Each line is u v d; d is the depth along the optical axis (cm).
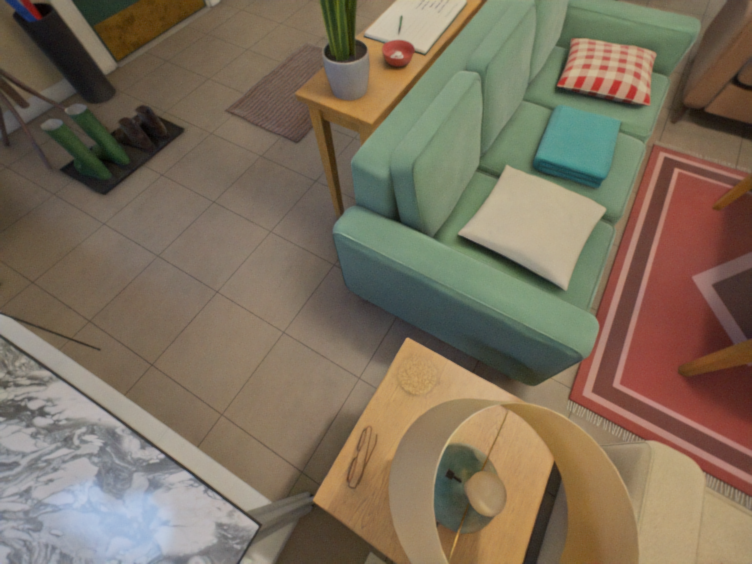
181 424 143.2
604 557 42.0
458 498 64.7
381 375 151.5
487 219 125.0
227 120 229.2
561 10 163.4
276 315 164.9
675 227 185.0
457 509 65.8
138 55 263.3
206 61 259.7
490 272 106.3
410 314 134.9
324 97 122.4
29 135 199.5
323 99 121.9
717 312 162.7
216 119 229.8
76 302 169.3
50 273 176.9
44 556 67.6
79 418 78.7
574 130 147.1
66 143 177.3
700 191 196.1
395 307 137.0
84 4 229.2
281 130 222.9
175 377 152.0
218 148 217.2
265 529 81.9
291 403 146.5
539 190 127.9
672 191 196.4
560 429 48.1
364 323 162.6
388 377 94.0
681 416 142.1
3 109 218.3
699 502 79.3
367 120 116.6
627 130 161.3
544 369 112.8
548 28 153.8
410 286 115.7
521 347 108.6
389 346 157.4
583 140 144.3
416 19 142.1
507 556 76.1
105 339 160.4
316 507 129.4
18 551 68.0
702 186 197.7
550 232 119.4
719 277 171.1
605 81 159.7
